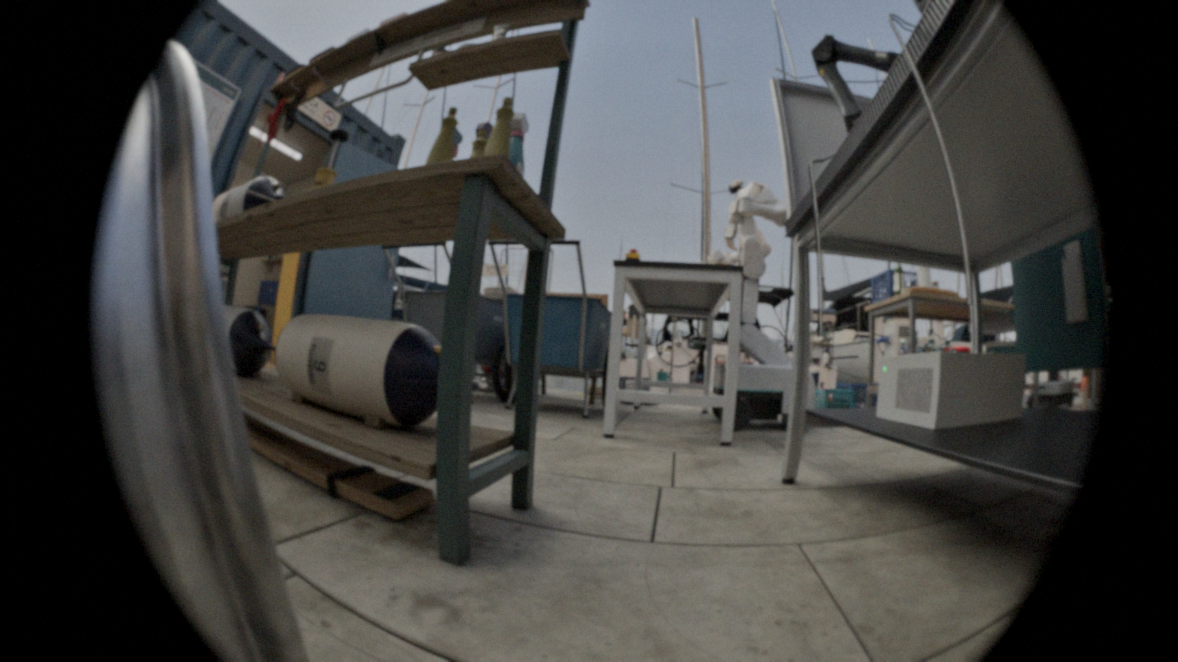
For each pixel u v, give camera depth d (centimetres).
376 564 45.2
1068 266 51.3
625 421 238.6
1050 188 37.8
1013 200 52.1
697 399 174.7
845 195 74.2
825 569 50.9
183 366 6.8
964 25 20.2
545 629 38.6
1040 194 42.6
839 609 38.4
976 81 28.7
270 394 74.8
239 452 8.0
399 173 60.4
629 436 188.6
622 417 256.3
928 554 44.2
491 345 281.1
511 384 268.9
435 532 62.3
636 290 240.7
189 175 7.1
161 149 6.0
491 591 46.1
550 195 90.0
